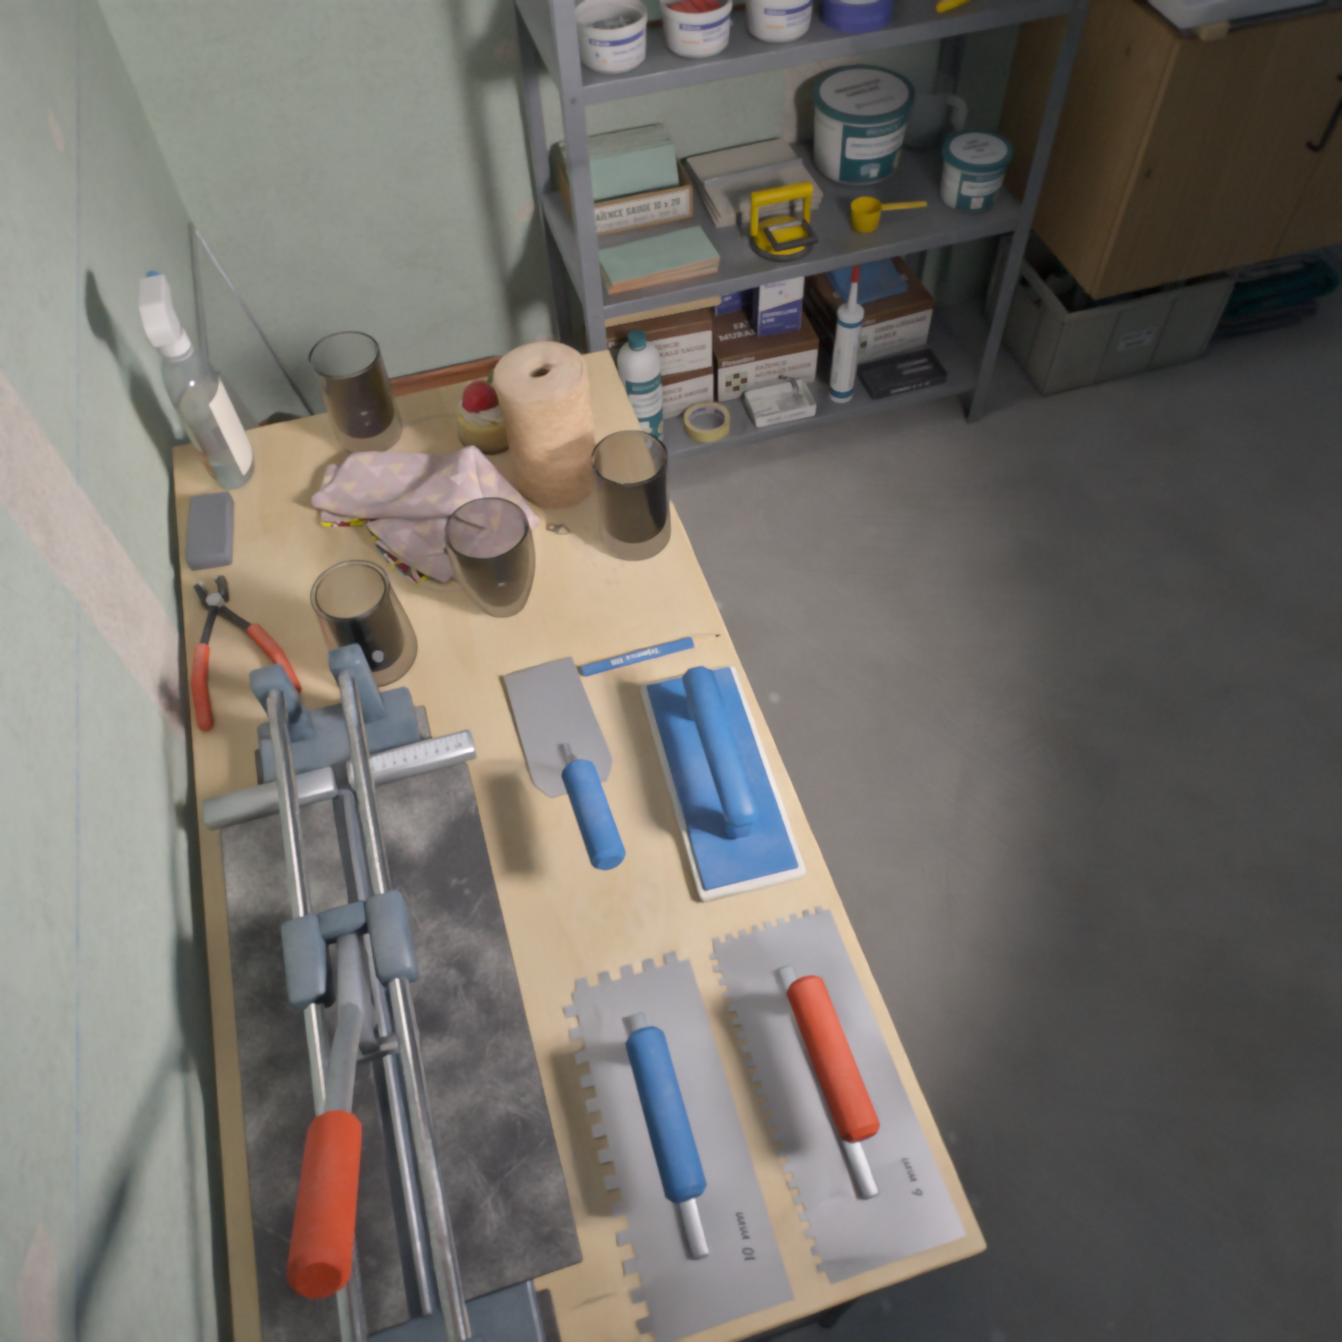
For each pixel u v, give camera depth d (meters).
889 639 2.115
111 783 0.893
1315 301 2.581
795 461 2.391
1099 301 2.538
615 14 1.644
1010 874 1.836
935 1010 1.712
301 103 1.875
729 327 2.292
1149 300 2.331
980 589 2.178
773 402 2.317
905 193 2.085
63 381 1.042
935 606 2.157
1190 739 1.972
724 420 2.286
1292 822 1.875
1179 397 2.470
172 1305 0.751
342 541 1.252
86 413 1.085
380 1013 0.909
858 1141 0.827
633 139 2.037
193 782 1.109
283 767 0.947
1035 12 1.723
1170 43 1.778
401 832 1.004
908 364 2.364
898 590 2.182
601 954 0.969
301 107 1.880
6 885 0.680
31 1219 0.608
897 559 2.227
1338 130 1.998
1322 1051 1.661
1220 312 2.428
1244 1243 1.519
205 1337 0.789
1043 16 1.733
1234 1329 1.462
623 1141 0.880
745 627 2.141
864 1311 1.486
